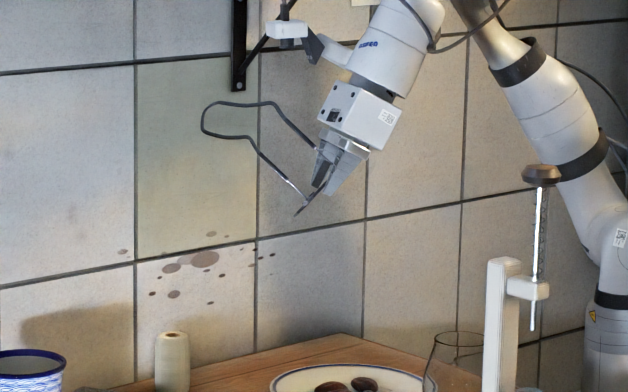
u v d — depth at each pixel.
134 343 2.103
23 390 1.725
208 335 2.178
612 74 2.658
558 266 2.651
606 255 2.189
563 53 2.565
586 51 2.603
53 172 1.967
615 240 2.182
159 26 2.033
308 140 1.808
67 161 1.977
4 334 1.961
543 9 2.514
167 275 2.113
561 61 2.232
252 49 2.140
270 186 2.204
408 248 2.406
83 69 1.969
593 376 2.245
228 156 2.145
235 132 2.146
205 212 2.136
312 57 1.782
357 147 1.779
